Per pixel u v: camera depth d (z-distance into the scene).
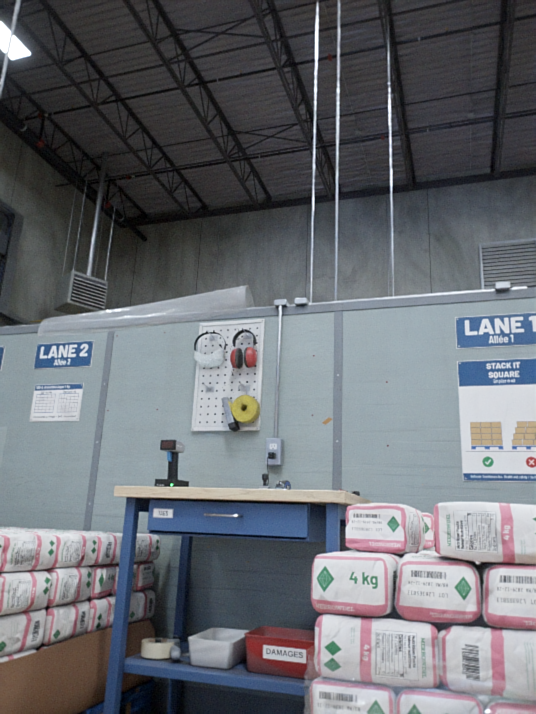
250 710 2.378
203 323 2.935
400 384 2.571
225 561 2.585
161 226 16.235
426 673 1.100
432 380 2.534
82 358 3.119
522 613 1.085
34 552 1.838
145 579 2.476
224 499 2.039
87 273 12.869
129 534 2.142
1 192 12.275
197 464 2.754
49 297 13.572
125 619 2.074
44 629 1.871
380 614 1.162
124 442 2.905
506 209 13.387
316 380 2.693
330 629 1.166
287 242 14.880
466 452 2.407
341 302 2.759
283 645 1.971
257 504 2.024
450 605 1.127
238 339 2.855
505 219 13.328
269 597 2.485
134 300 15.810
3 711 1.653
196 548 2.642
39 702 1.790
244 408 2.718
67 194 14.395
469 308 2.573
